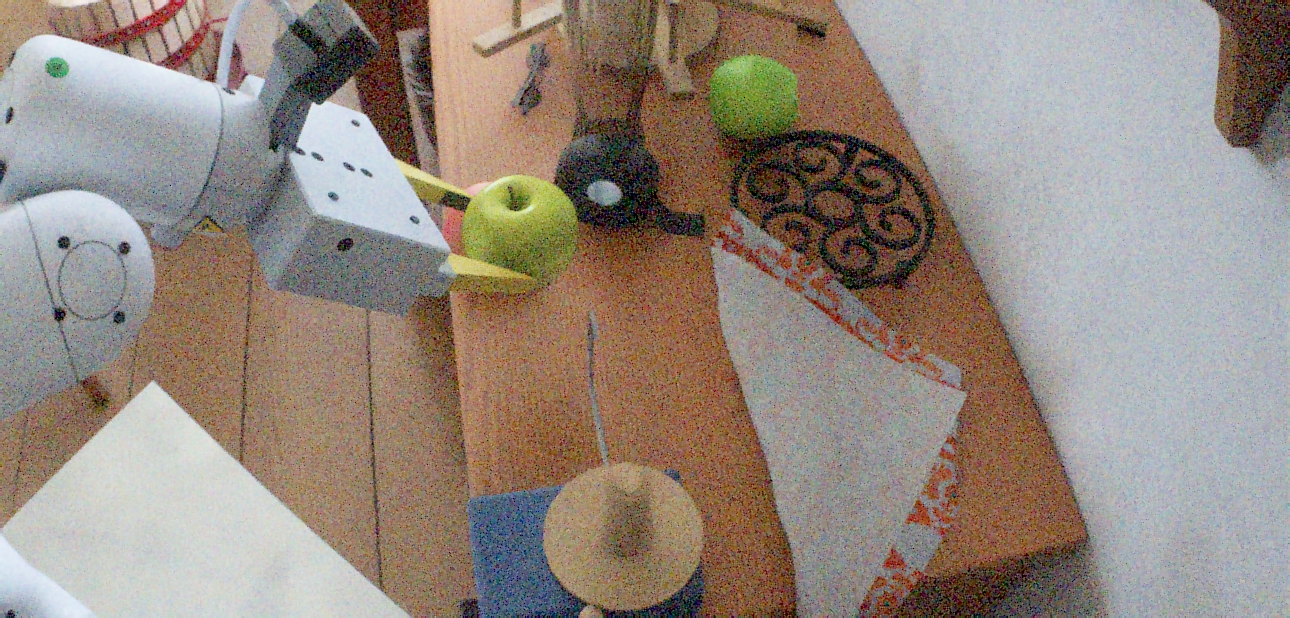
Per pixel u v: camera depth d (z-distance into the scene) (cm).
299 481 157.0
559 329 74.9
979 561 63.5
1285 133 38.8
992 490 66.5
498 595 57.9
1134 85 51.9
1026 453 68.2
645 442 69.4
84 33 150.9
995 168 72.8
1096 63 55.6
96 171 38.3
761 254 75.4
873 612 62.7
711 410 70.8
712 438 69.5
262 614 75.8
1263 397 43.8
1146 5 48.5
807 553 62.5
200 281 181.4
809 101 89.9
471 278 54.4
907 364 72.7
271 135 45.3
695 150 85.9
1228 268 45.8
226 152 42.5
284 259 44.8
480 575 58.7
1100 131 56.9
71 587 76.5
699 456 68.7
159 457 84.1
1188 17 44.8
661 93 90.4
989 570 64.3
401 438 161.5
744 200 82.4
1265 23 34.1
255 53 222.2
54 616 53.8
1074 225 62.4
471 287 55.2
